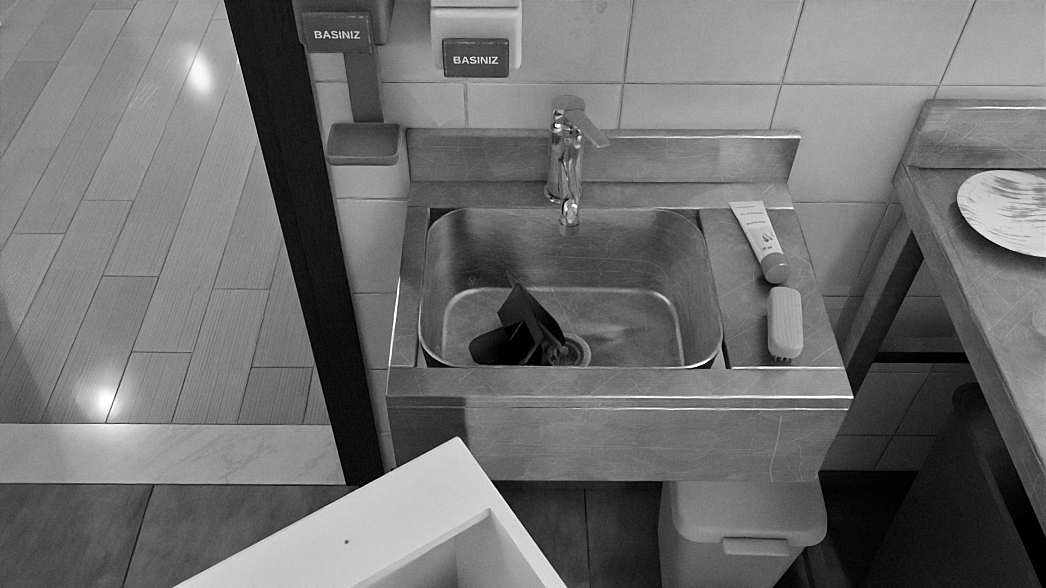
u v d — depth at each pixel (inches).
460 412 39.83
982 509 48.56
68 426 77.46
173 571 68.63
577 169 45.95
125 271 89.98
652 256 49.17
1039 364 38.73
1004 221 44.39
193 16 122.43
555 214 47.29
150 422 77.79
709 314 43.39
